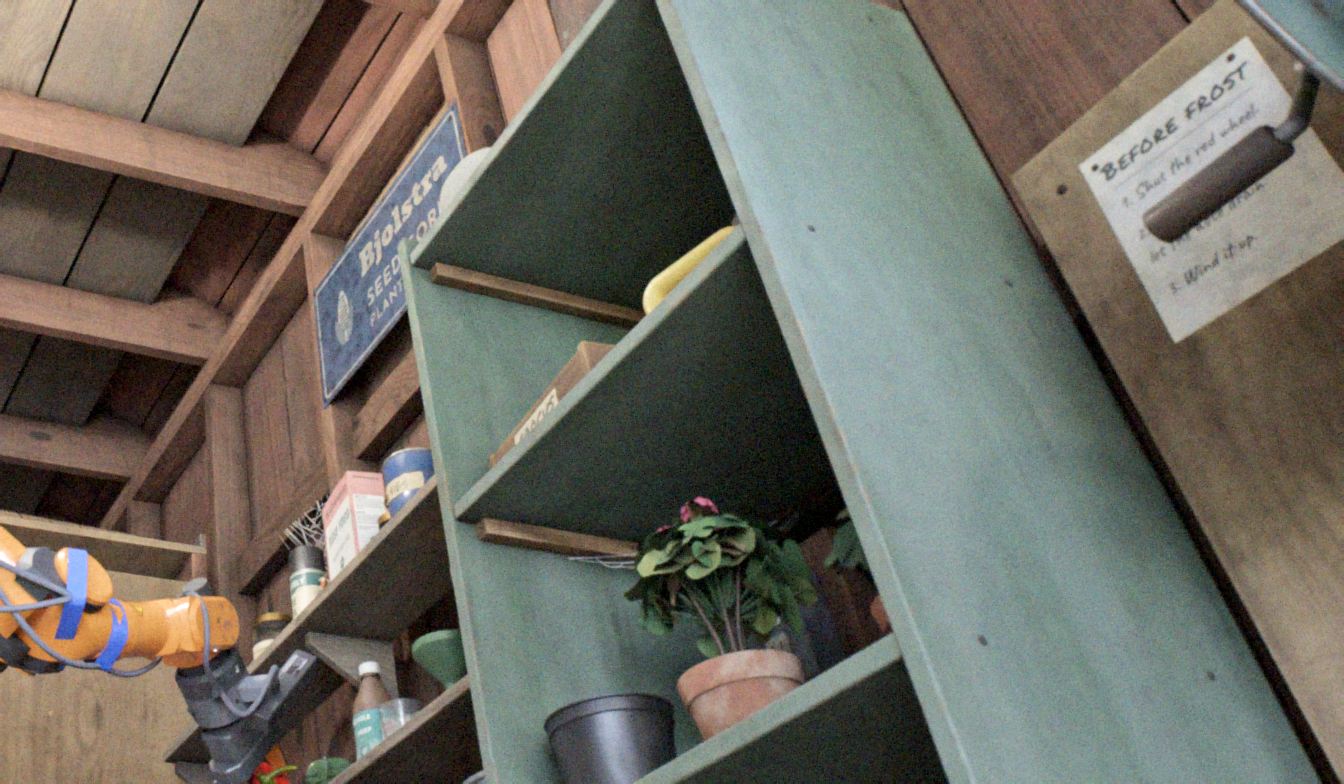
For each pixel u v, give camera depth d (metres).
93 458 3.983
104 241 3.394
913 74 1.423
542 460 1.425
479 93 2.546
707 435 1.400
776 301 1.101
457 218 1.680
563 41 1.667
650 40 1.466
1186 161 1.146
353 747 2.578
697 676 1.207
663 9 1.330
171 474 3.847
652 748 1.269
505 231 1.702
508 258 1.743
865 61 1.399
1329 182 1.033
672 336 1.263
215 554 3.211
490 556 1.505
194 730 2.601
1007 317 1.197
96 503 4.447
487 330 1.728
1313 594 0.987
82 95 3.012
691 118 1.560
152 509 3.951
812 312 1.089
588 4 1.619
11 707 2.831
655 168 1.622
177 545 3.244
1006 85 1.475
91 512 4.490
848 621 1.418
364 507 2.283
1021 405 1.121
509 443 1.519
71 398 3.917
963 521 0.999
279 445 3.220
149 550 3.233
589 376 1.332
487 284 1.751
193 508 3.704
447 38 2.619
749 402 1.355
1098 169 1.224
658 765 1.263
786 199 1.178
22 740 2.796
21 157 3.155
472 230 1.698
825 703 0.980
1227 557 1.050
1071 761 0.888
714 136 1.217
